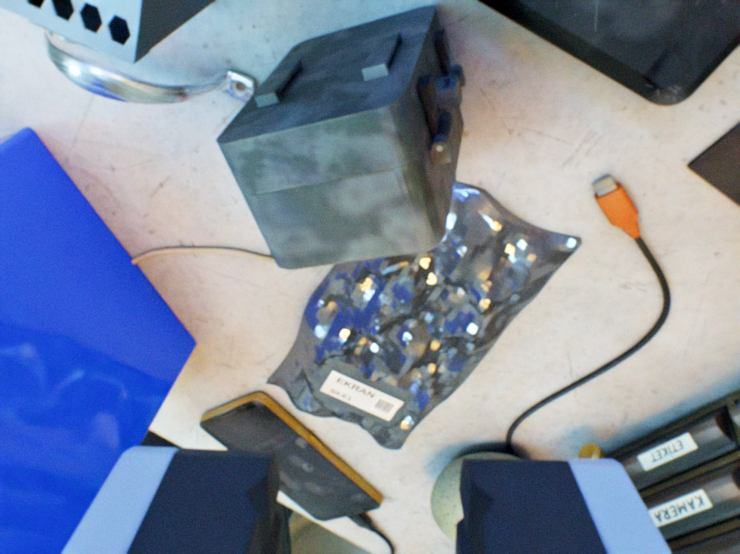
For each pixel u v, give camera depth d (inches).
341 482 18.99
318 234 8.41
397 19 9.98
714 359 13.49
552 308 13.56
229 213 13.81
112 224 14.77
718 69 9.88
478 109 11.12
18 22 11.98
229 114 12.26
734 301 12.48
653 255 12.22
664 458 14.01
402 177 7.60
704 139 10.61
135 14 6.12
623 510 2.06
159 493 2.14
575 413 15.45
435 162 8.16
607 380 14.54
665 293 12.51
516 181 11.85
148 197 14.02
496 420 16.24
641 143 10.88
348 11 10.54
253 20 10.98
